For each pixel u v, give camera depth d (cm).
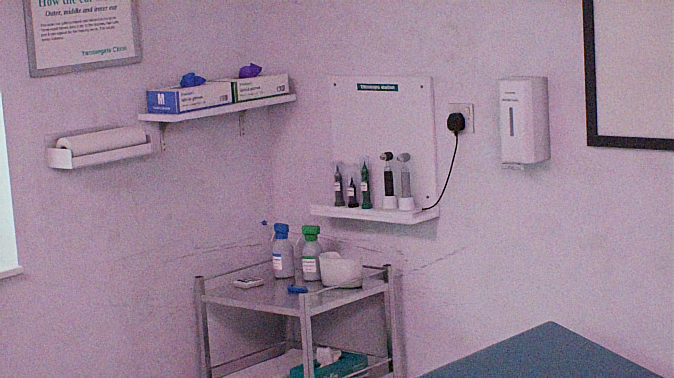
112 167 434.0
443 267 444.7
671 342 397.5
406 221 433.6
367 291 442.1
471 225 435.2
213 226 466.6
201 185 461.5
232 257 473.9
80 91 423.2
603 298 409.3
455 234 439.6
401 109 443.1
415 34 437.0
